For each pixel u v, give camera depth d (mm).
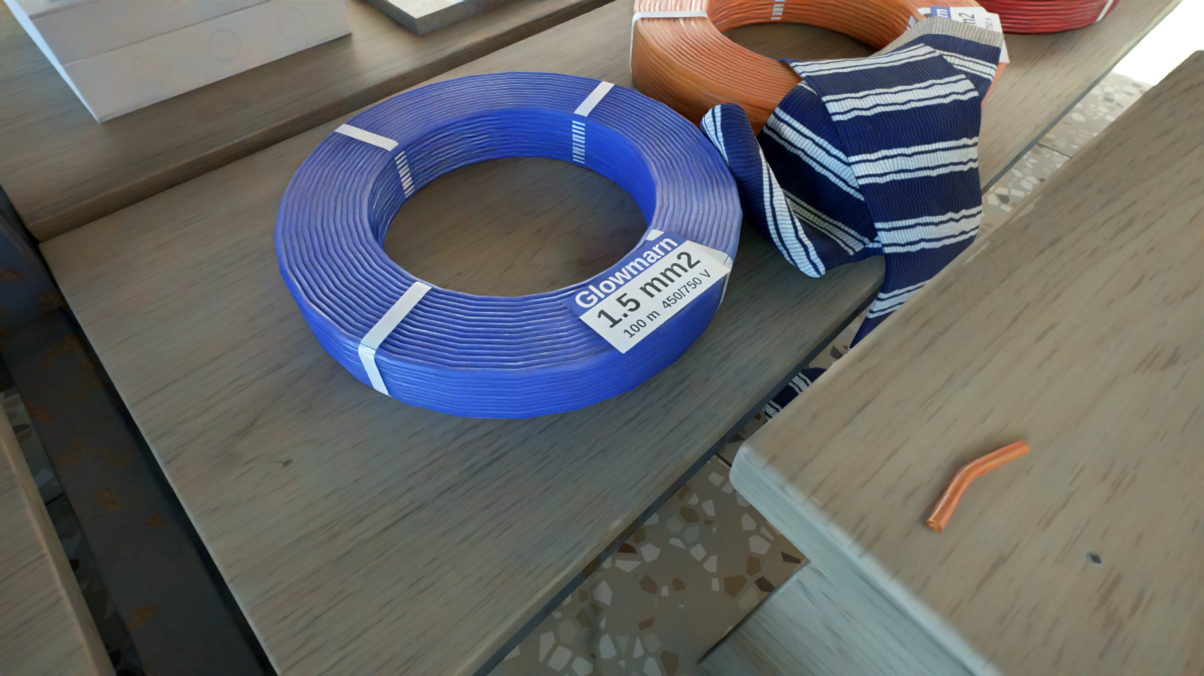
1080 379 169
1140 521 144
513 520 251
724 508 458
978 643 128
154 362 297
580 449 272
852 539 141
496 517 252
